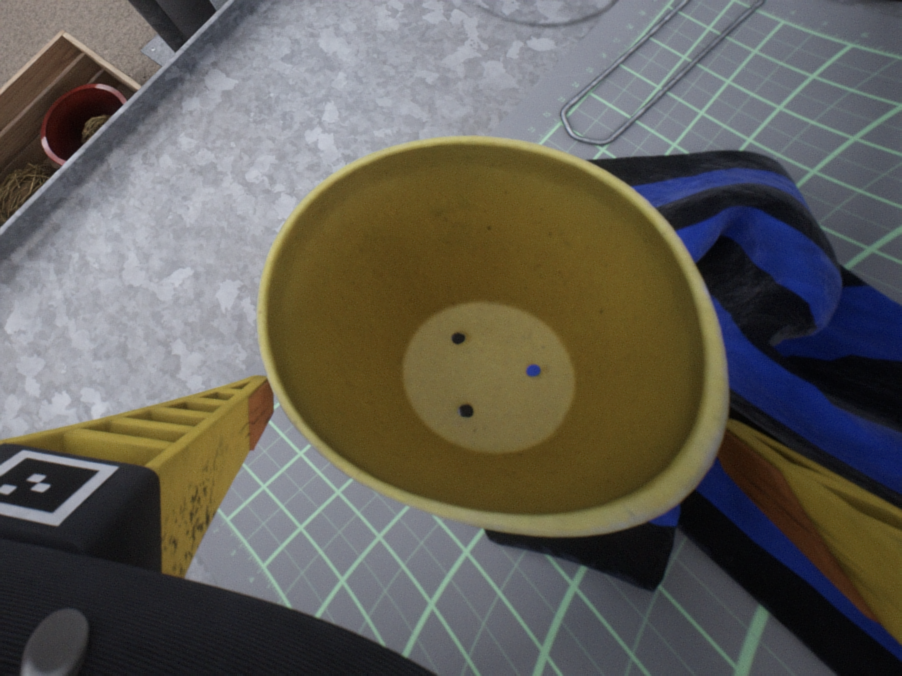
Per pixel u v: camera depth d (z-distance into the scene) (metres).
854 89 0.311
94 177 0.413
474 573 0.268
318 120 0.388
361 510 0.288
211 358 0.343
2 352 0.377
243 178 0.384
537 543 0.264
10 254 0.401
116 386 0.350
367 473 0.128
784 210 0.256
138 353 0.355
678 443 0.119
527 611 0.262
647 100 0.336
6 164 1.114
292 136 0.388
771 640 0.252
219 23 0.416
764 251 0.257
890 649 0.247
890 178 0.293
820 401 0.227
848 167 0.297
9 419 0.357
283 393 0.147
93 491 0.092
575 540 0.261
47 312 0.381
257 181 0.381
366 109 0.382
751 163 0.294
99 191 0.408
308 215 0.184
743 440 0.120
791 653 0.251
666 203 0.287
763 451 0.118
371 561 0.278
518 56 0.371
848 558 0.109
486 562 0.269
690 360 0.129
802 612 0.250
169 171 0.400
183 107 0.419
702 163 0.305
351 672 0.058
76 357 0.363
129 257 0.382
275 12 0.433
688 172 0.304
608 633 0.257
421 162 0.188
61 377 0.360
